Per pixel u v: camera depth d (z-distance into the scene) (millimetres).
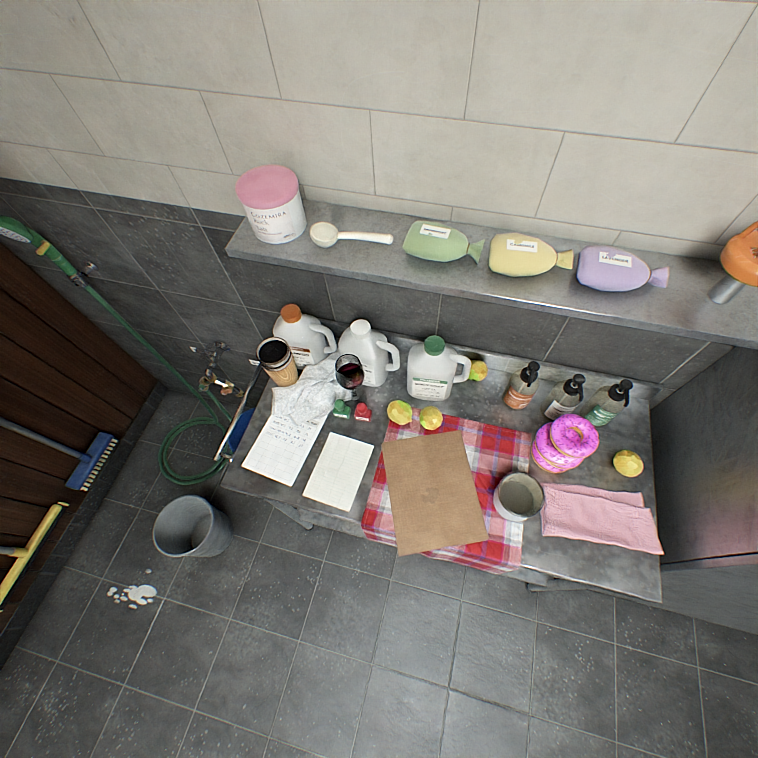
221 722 1422
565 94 533
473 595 1599
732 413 812
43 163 891
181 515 1639
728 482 783
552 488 951
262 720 1422
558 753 1360
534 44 496
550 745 1371
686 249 683
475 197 697
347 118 634
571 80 518
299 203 703
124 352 1772
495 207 705
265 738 1398
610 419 983
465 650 1510
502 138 602
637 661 1480
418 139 635
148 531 1750
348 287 1000
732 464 783
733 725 1385
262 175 685
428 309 996
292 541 1715
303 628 1557
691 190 598
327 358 1105
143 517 1780
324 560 1675
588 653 1496
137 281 1232
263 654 1519
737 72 471
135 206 938
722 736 1372
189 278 1145
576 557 888
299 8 525
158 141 763
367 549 1692
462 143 623
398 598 1600
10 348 1314
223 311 1259
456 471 984
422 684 1462
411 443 1021
